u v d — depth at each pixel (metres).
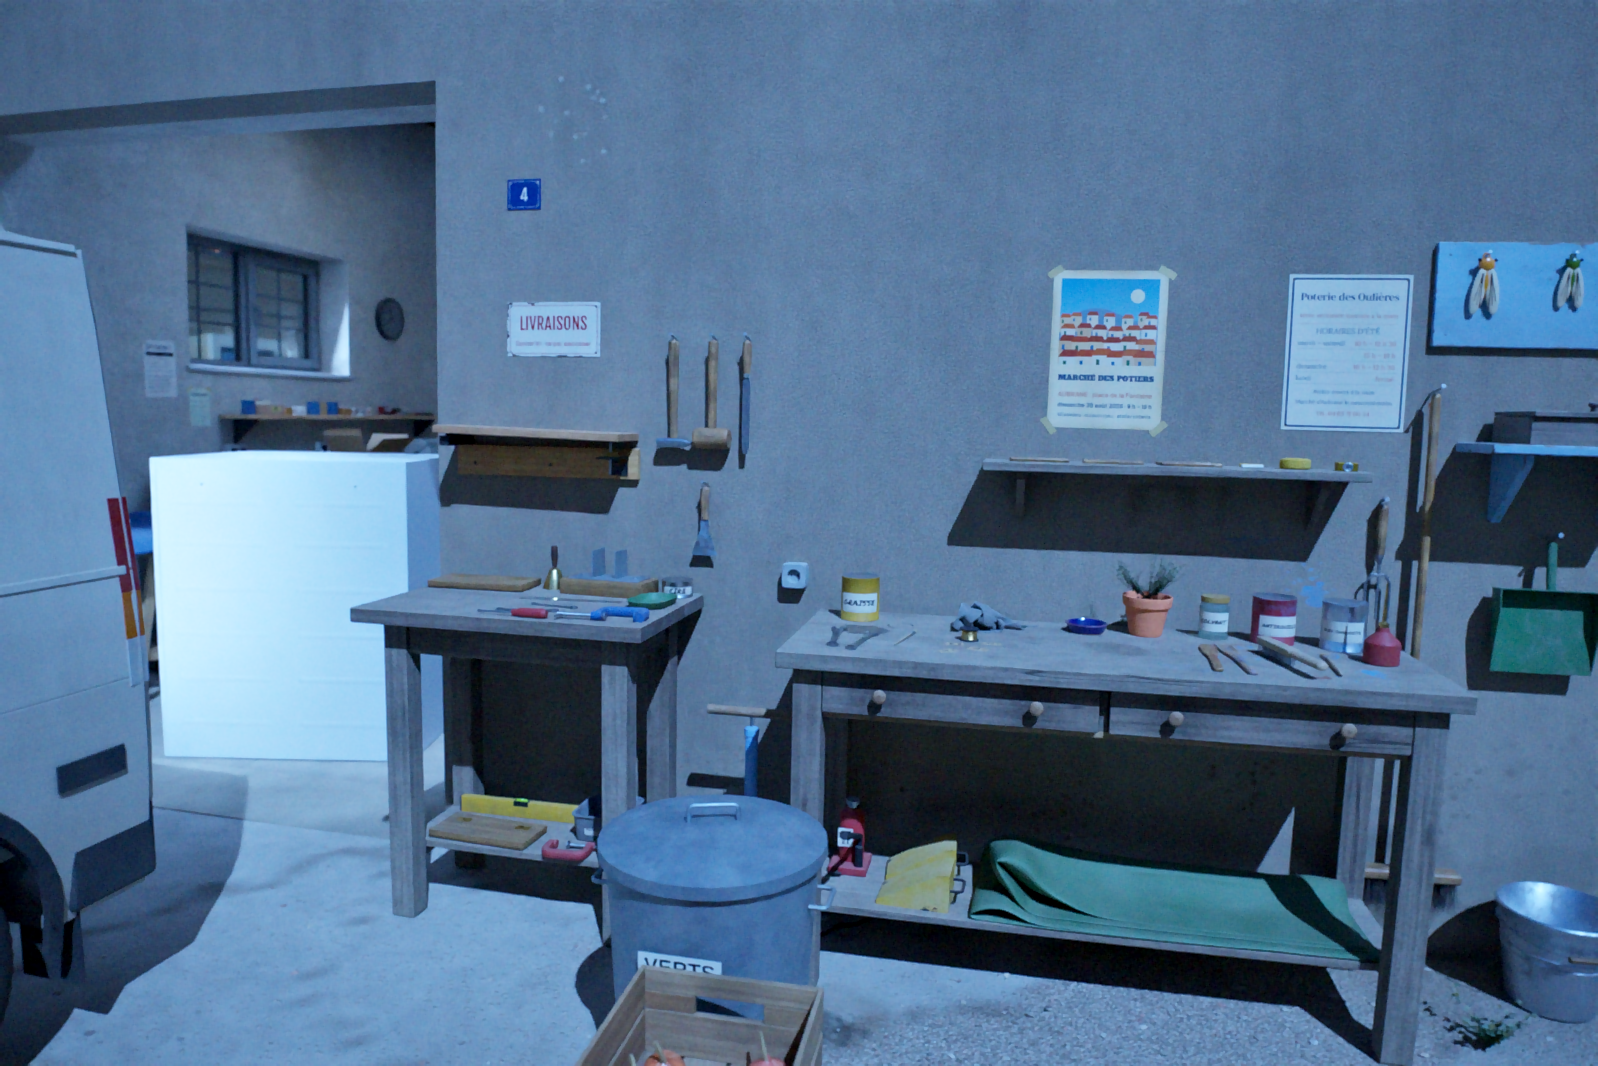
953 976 2.590
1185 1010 2.446
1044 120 2.714
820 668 2.374
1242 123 2.612
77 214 4.817
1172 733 2.255
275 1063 2.159
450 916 2.836
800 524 2.962
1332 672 2.276
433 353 7.914
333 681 4.021
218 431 5.784
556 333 3.060
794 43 2.832
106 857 2.201
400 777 2.778
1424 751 2.147
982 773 2.920
